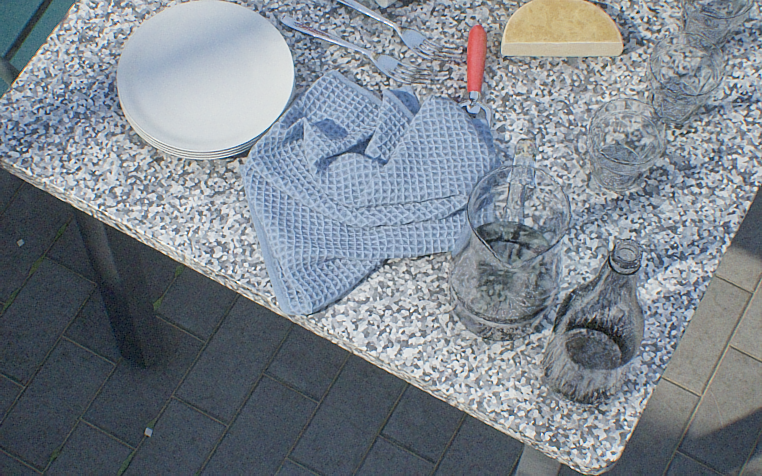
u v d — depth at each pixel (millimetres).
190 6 1887
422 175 1797
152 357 2516
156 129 1821
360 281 1781
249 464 2462
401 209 1793
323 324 1758
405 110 1853
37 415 2490
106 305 2346
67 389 2509
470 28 1924
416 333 1755
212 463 2461
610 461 1697
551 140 1861
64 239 2619
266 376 2525
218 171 1837
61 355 2533
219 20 1888
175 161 1841
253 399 2506
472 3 1939
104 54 1901
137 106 1834
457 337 1754
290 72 1851
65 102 1872
